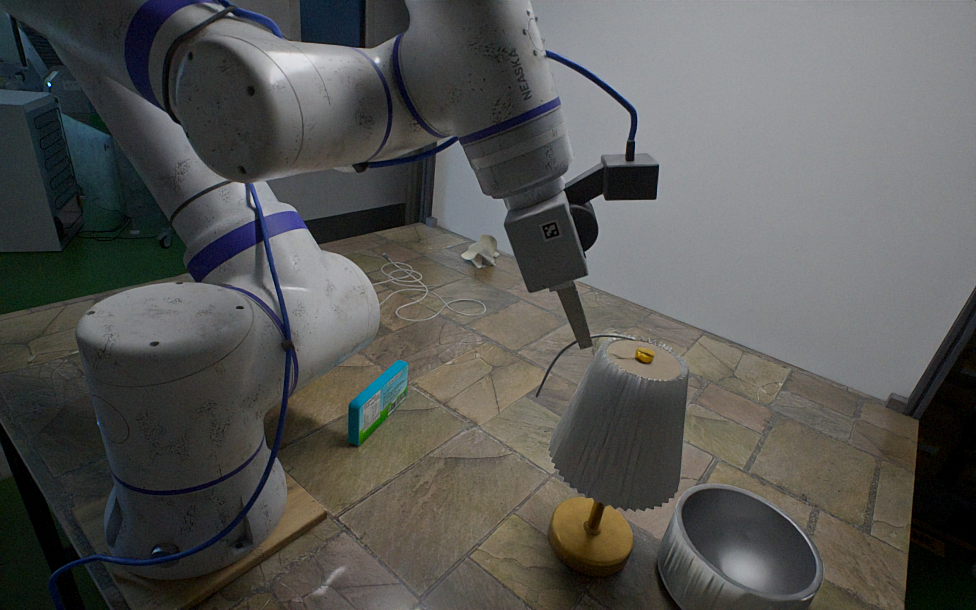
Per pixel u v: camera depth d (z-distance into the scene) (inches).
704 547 27.02
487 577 25.21
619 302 56.11
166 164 24.80
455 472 31.12
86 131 138.88
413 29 17.78
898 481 35.17
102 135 132.65
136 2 15.49
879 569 28.42
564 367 43.07
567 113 55.04
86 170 147.86
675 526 24.86
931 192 38.60
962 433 91.48
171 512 21.89
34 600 54.01
